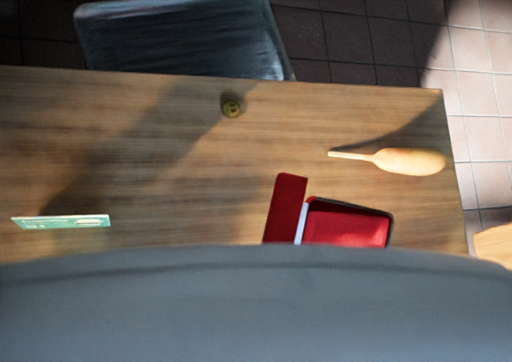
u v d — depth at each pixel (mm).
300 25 1701
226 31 918
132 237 530
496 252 605
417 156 645
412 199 682
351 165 651
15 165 496
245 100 604
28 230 492
